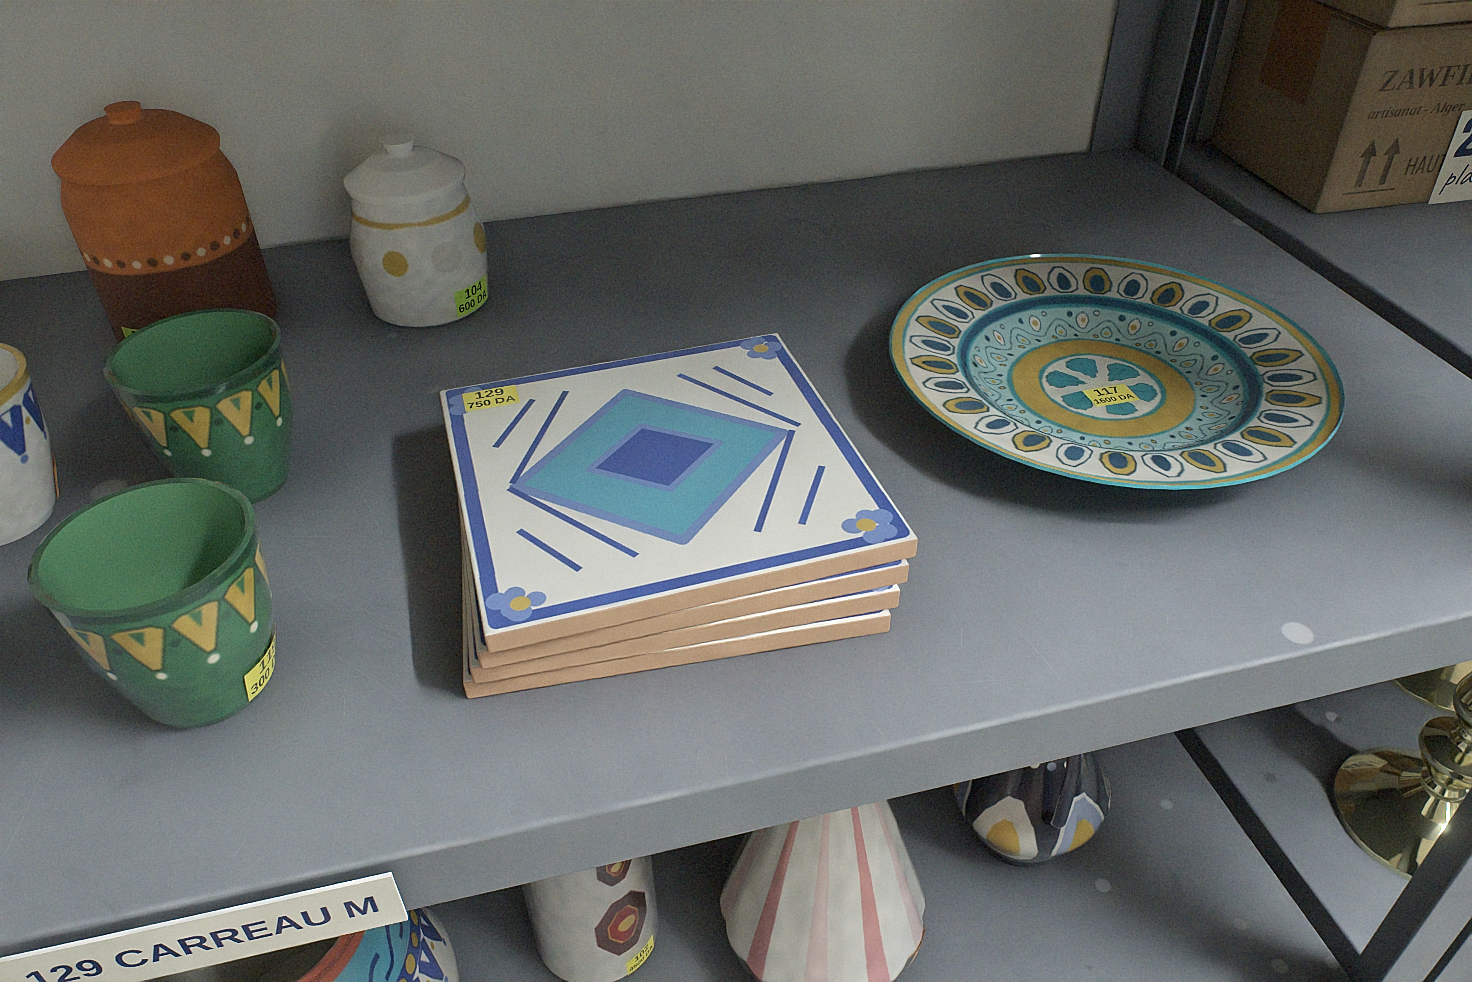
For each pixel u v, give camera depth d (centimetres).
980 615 40.0
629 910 64.7
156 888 31.6
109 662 32.7
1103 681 37.5
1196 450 44.8
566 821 33.4
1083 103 73.6
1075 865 74.5
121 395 40.9
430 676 37.9
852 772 35.7
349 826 33.2
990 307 54.4
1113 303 55.1
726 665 38.2
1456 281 59.9
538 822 33.3
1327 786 79.3
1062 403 49.8
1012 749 37.3
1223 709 39.3
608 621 35.7
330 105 61.5
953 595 40.9
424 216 53.3
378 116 62.5
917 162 73.1
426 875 33.3
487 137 64.8
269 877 31.8
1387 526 43.7
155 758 35.2
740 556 37.3
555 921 63.7
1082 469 43.3
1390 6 59.2
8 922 30.7
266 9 57.8
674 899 72.9
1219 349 51.8
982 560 42.4
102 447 48.8
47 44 56.1
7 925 30.7
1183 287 55.2
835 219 66.8
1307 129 66.1
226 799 34.0
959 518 44.4
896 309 57.9
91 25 56.1
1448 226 65.4
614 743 35.6
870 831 60.0
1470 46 61.8
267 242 65.2
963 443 48.4
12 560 42.9
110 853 32.5
